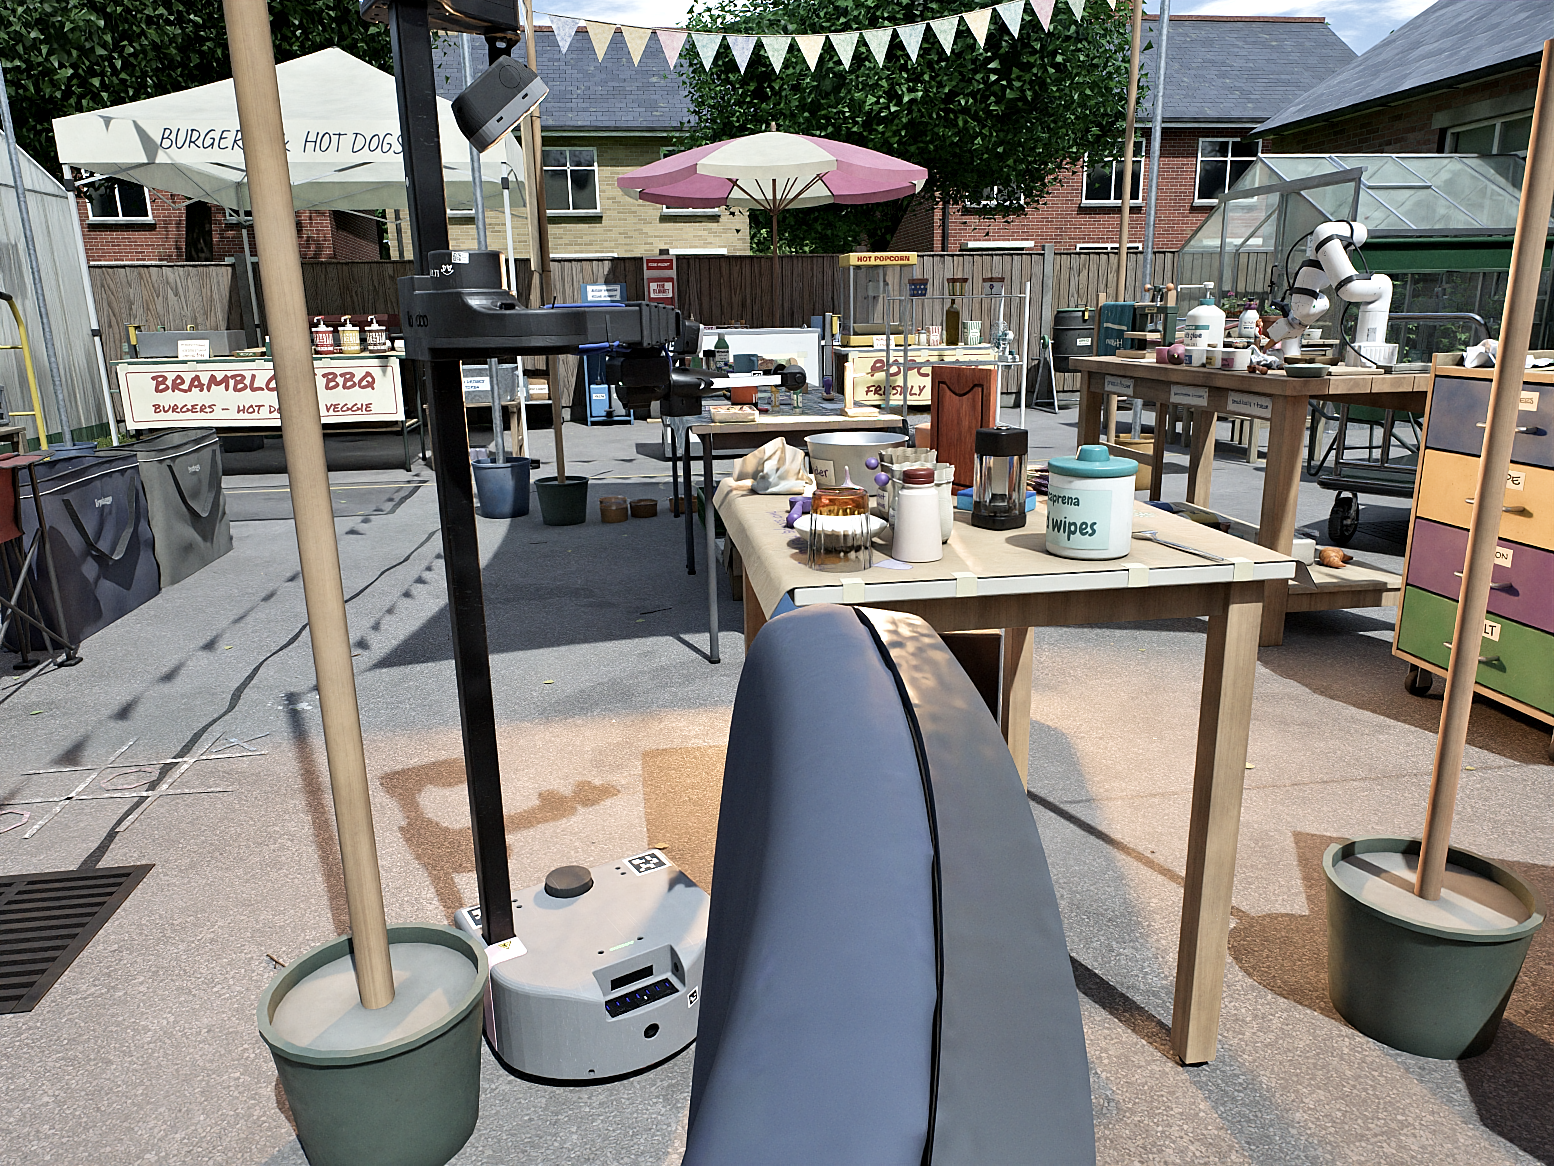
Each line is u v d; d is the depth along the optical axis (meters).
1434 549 2.625
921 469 1.250
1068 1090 0.171
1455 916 1.448
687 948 1.470
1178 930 1.761
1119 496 1.233
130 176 7.236
